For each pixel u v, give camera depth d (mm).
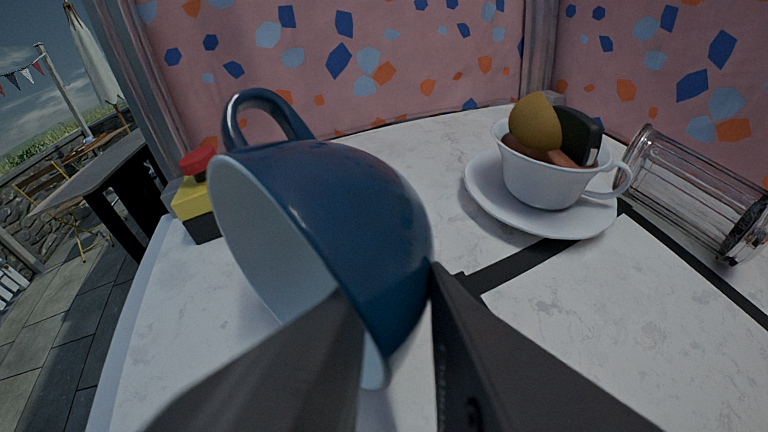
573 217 194
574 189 178
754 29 111
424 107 408
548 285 162
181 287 196
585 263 169
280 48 290
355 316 68
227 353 149
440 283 71
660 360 103
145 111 233
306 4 264
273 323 166
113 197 2464
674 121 221
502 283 170
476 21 338
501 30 364
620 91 285
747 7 108
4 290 1153
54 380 784
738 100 147
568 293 154
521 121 184
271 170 63
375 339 62
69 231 2022
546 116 169
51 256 1689
